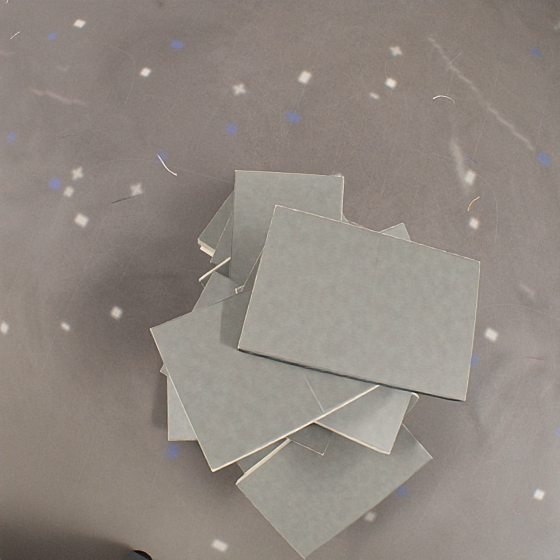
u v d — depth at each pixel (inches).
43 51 21.36
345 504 14.55
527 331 20.24
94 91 21.11
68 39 21.44
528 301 20.39
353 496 14.56
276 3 21.76
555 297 20.43
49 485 19.16
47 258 20.24
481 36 21.83
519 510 19.33
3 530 18.81
